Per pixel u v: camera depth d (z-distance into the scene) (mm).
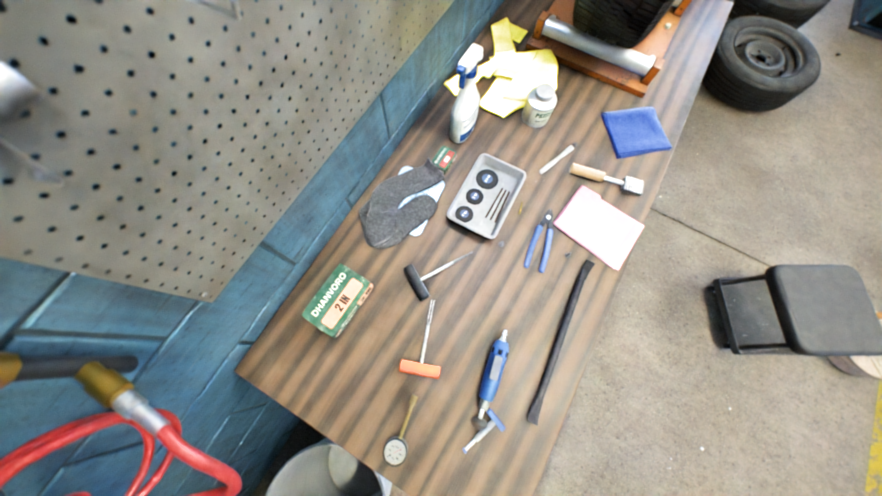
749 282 1627
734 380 1570
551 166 925
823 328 1261
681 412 1523
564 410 730
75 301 372
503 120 980
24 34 231
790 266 1342
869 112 2088
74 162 291
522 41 1083
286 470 1006
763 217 1846
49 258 310
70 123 276
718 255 1771
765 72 1999
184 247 440
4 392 353
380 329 783
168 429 338
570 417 1513
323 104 546
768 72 1998
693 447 1478
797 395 1551
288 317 790
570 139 961
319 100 533
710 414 1522
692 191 1895
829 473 1450
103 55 273
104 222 337
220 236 487
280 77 442
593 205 883
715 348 1616
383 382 745
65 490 493
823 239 1807
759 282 1627
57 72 254
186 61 331
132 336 469
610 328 1643
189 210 446
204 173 412
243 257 559
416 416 724
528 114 942
